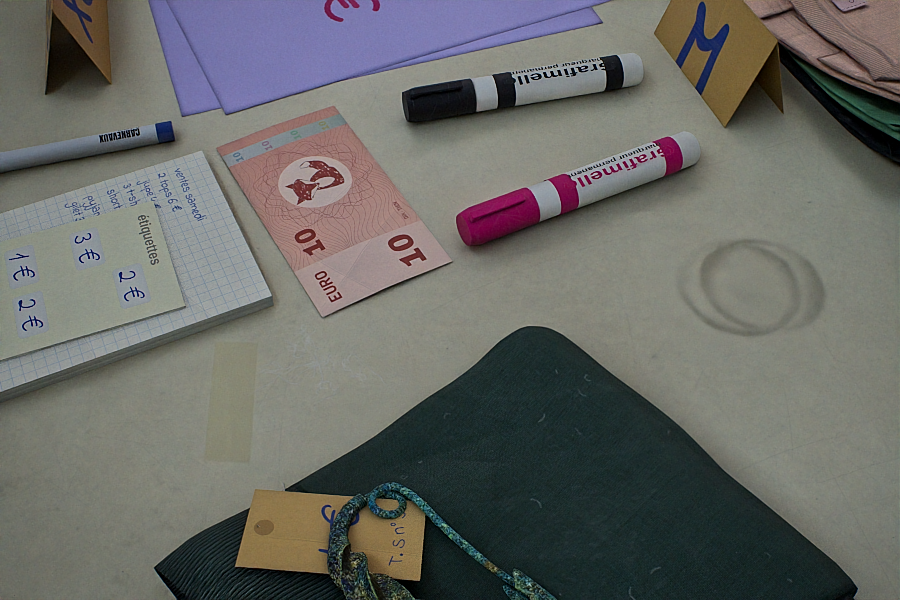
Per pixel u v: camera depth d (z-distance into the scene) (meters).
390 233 0.502
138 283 0.473
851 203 0.518
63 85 0.573
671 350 0.461
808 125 0.554
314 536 0.363
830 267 0.492
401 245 0.497
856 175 0.531
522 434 0.403
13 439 0.431
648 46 0.596
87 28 0.570
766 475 0.422
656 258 0.495
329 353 0.459
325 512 0.372
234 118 0.556
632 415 0.398
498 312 0.474
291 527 0.366
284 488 0.390
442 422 0.411
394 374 0.452
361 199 0.516
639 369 0.455
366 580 0.339
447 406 0.415
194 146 0.542
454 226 0.507
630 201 0.518
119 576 0.394
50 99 0.566
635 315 0.473
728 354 0.460
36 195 0.520
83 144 0.530
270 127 0.548
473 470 0.392
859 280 0.487
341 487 0.393
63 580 0.392
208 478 0.420
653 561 0.353
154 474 0.421
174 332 0.460
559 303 0.477
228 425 0.436
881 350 0.461
